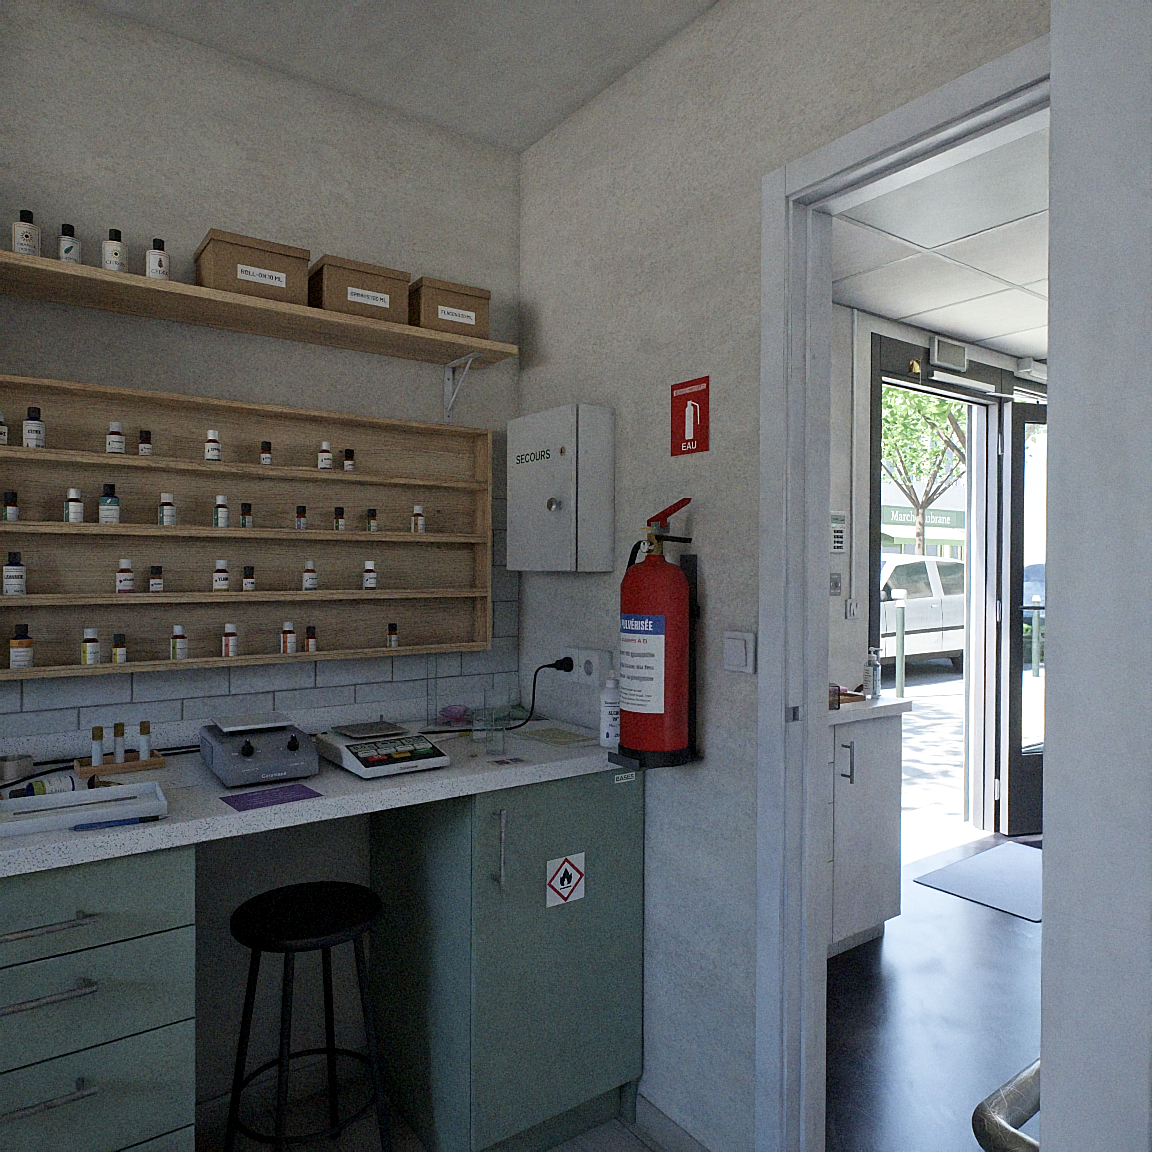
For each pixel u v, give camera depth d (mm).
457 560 2253
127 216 1792
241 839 1943
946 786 4926
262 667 1963
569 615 2171
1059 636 328
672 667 1675
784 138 1582
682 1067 1817
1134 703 308
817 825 1627
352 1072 2096
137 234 1804
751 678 1651
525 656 2350
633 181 1953
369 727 1775
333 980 2075
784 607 1576
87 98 1747
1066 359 326
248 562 1935
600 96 2059
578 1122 1889
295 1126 1919
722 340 1716
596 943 1839
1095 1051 318
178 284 1650
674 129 1836
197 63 1871
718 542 1726
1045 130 1985
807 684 1590
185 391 1863
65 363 1728
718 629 1726
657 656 1668
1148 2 304
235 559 1918
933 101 1319
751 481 1651
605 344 2043
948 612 9830
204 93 1880
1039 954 2791
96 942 1274
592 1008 1834
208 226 1888
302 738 1616
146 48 1810
